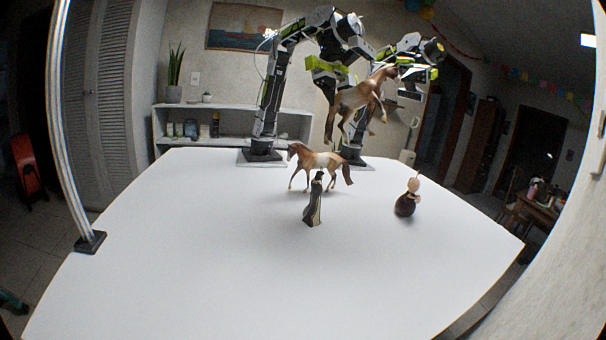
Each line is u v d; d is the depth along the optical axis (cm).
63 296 9.8
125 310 14.8
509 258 32.4
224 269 27.6
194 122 134.0
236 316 20.4
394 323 21.3
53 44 7.9
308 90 168.1
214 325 18.3
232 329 18.5
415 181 47.5
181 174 55.1
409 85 45.4
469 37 191.4
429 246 39.1
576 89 96.2
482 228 47.5
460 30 184.0
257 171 67.1
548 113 170.1
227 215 41.4
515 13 88.3
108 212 30.2
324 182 66.8
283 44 60.7
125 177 106.8
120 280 18.5
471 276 28.9
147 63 99.9
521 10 77.2
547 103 168.9
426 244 39.8
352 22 33.6
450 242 40.6
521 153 360.1
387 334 19.6
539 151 303.4
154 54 106.5
